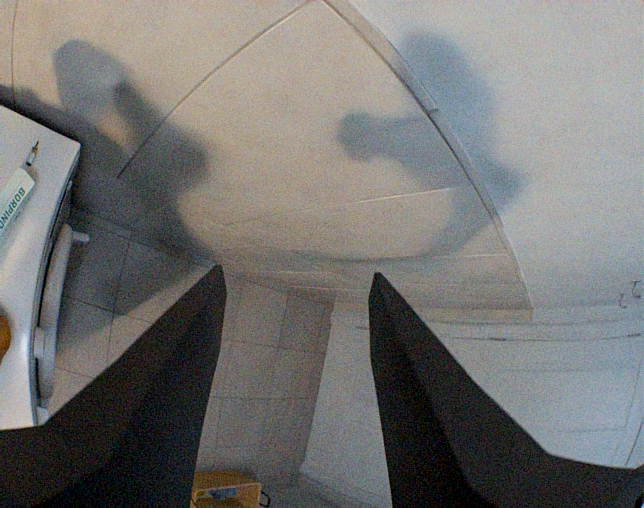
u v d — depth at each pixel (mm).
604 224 347
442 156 329
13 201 219
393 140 324
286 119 322
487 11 140
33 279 266
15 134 227
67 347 844
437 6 153
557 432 862
